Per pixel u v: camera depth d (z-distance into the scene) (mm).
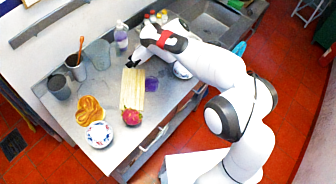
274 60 2425
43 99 968
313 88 2266
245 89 488
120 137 912
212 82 532
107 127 853
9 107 1812
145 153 1518
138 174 1640
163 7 1378
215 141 1838
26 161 1578
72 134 896
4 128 1697
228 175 577
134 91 1030
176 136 1835
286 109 2074
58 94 913
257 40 2577
